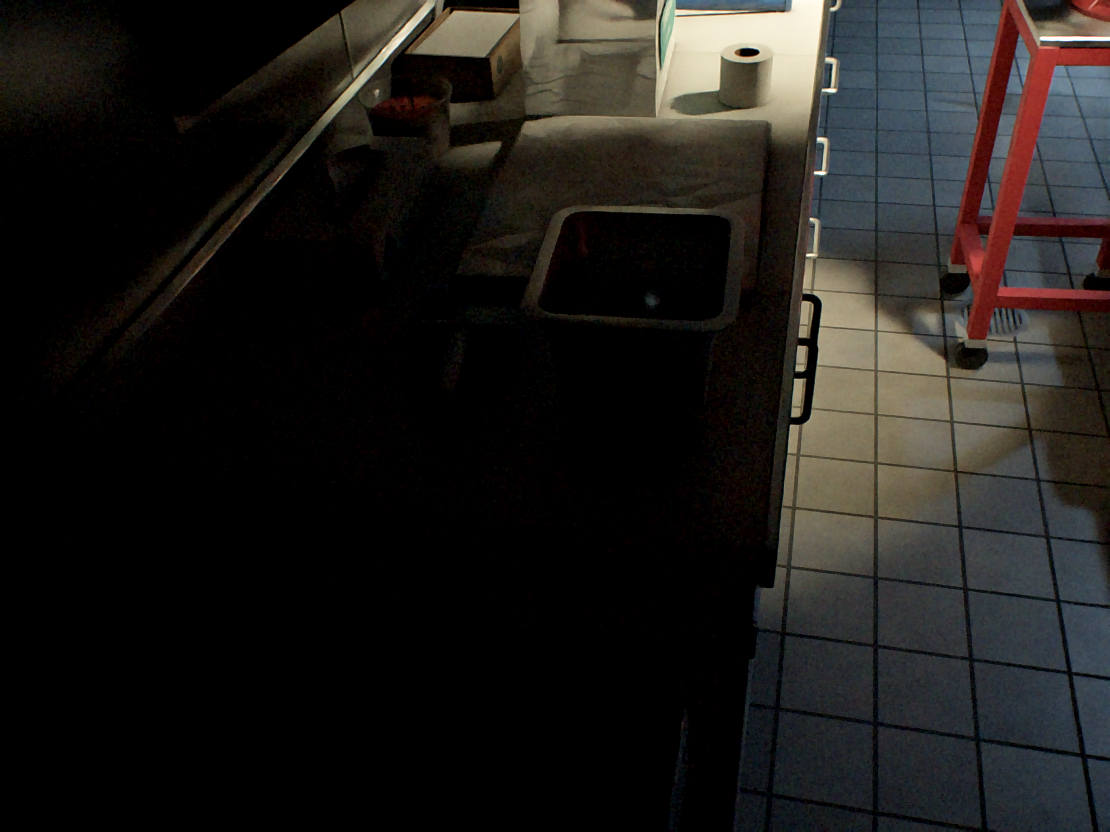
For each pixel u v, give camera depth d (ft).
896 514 6.615
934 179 9.871
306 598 3.250
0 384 2.661
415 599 3.128
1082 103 10.928
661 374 2.641
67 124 2.805
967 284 8.339
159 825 3.388
